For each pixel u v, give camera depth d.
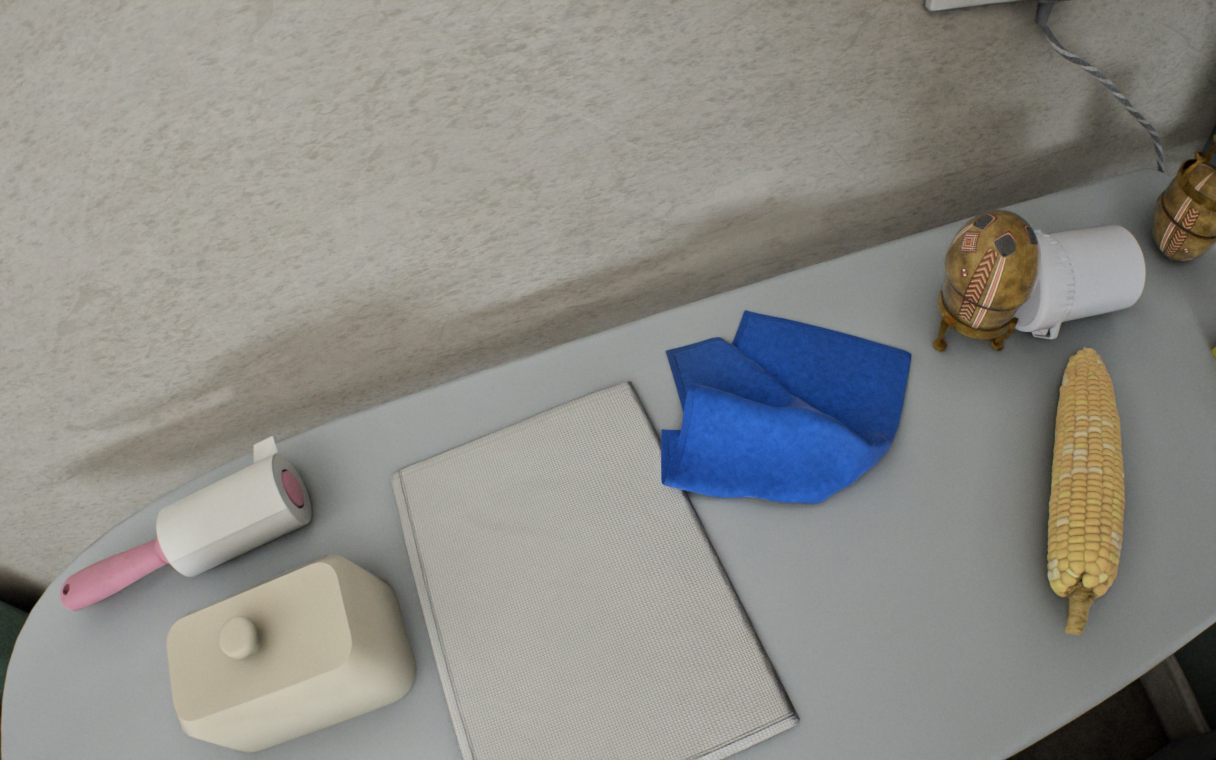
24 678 0.374
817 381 0.448
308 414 0.563
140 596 0.410
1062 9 0.444
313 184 0.395
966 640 0.340
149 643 0.389
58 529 0.568
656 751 0.327
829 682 0.340
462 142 0.409
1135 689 0.997
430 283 0.493
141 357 0.447
